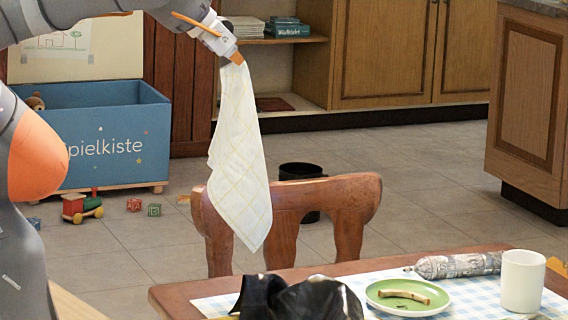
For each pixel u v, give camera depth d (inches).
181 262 174.70
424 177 221.35
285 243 109.41
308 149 235.19
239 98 87.11
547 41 196.99
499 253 95.56
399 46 250.88
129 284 165.88
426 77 254.88
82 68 211.40
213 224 104.96
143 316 155.97
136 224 189.12
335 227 110.35
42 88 208.09
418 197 209.76
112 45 213.42
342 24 244.43
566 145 193.30
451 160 233.07
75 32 210.47
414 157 233.71
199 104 224.75
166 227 188.52
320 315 82.99
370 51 248.17
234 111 87.32
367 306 88.36
